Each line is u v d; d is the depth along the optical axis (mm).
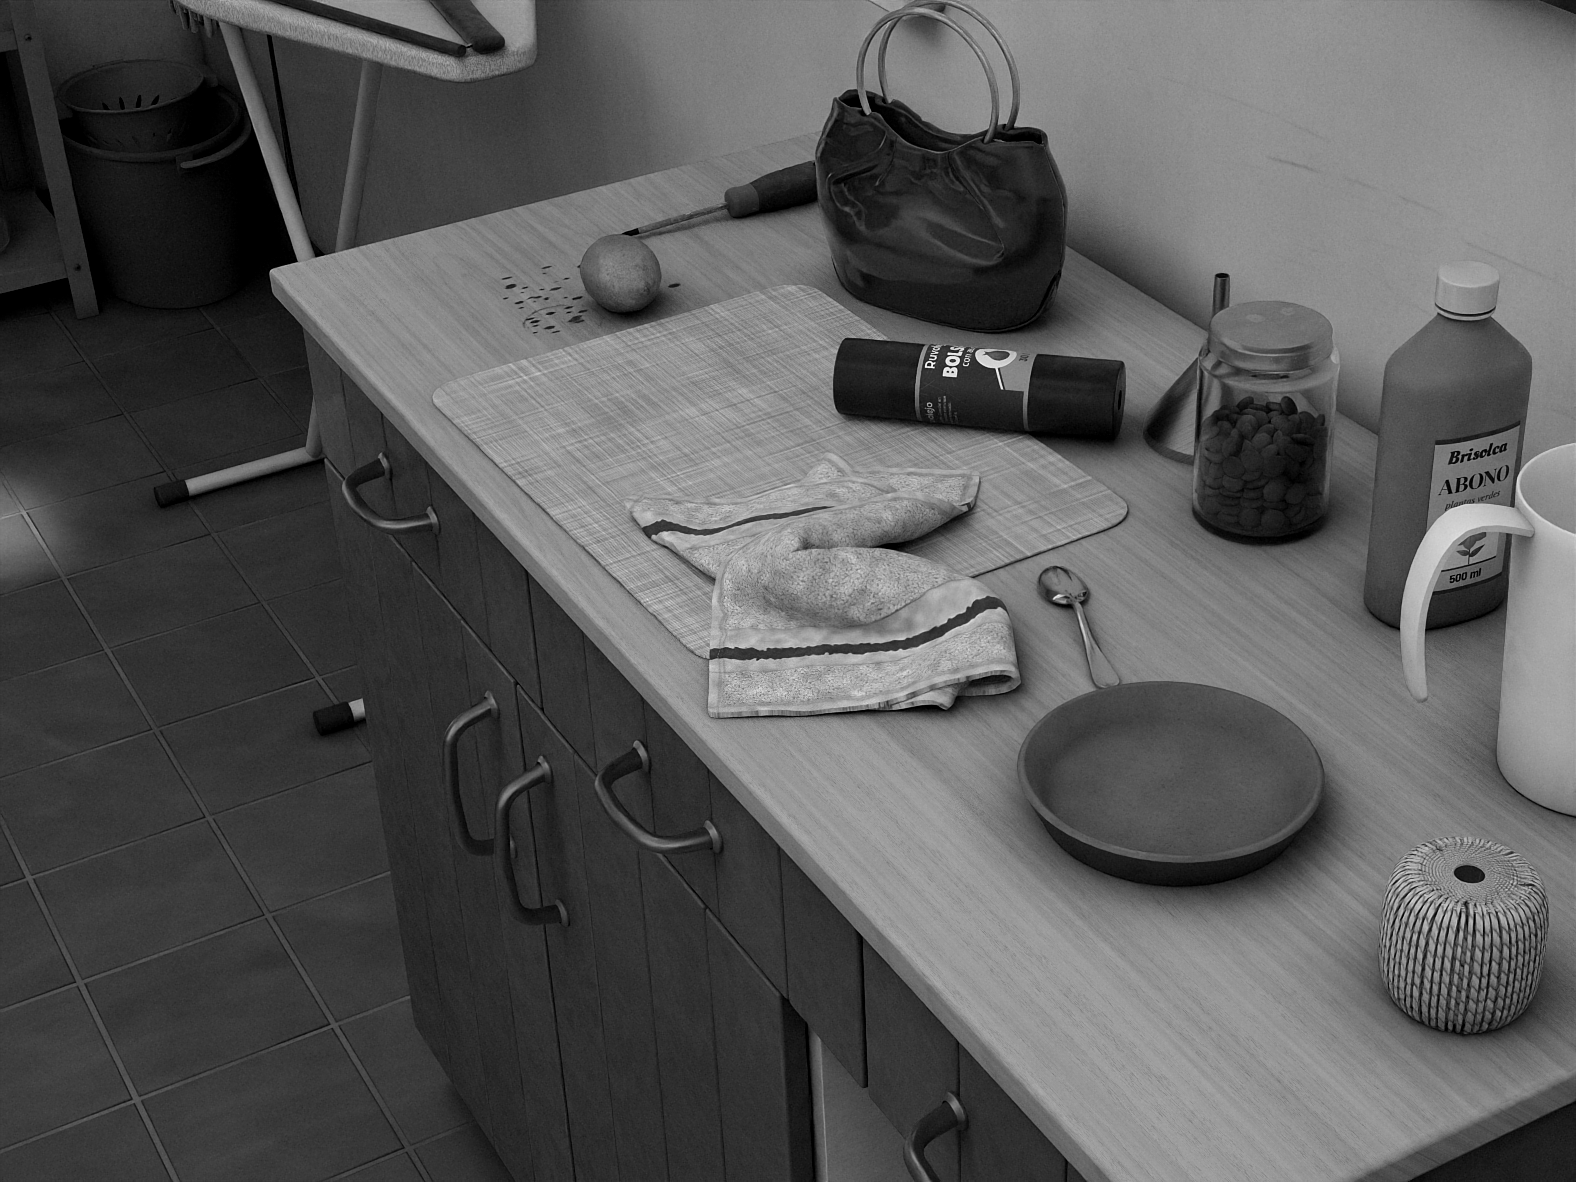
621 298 1867
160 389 3726
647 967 1704
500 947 2032
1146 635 1500
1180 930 1273
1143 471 1665
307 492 3447
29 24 3698
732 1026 1583
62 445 3592
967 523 1614
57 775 2915
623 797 1642
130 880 2743
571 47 2786
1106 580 1554
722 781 1427
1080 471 1664
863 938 1351
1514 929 1166
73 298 3917
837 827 1357
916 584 1486
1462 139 1561
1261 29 1704
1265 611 1517
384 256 2005
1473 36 1526
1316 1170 1131
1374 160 1640
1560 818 1337
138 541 3355
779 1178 1588
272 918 2681
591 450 1717
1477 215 1569
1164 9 1794
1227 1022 1215
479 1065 2214
